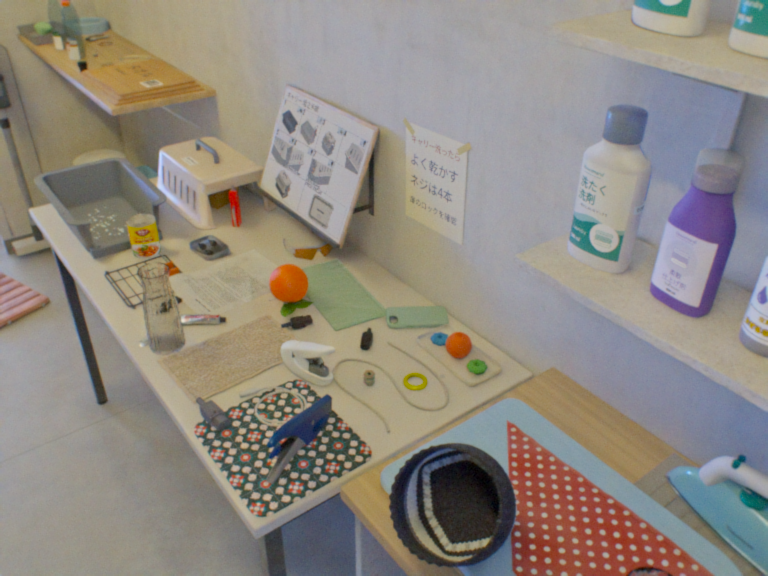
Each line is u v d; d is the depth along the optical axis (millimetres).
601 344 1337
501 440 1242
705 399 1184
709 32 897
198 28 2369
